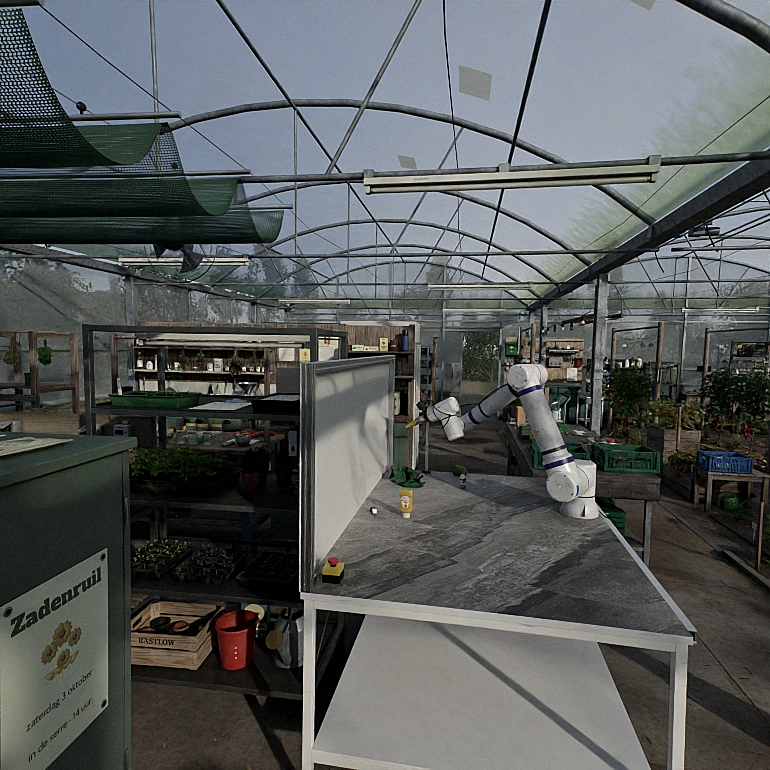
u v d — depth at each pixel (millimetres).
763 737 2354
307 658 1879
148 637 2477
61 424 2988
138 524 4830
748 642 3087
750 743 2316
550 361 11692
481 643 2579
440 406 3113
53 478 814
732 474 5396
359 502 2791
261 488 2544
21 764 783
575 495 2555
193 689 2566
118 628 981
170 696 2518
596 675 2360
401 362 6312
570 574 2040
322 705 2458
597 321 5945
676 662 1652
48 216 1798
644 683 2678
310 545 1832
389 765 1855
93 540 905
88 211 1718
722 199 3009
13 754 769
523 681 2301
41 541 797
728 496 5609
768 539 4498
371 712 2092
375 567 2065
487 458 7864
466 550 2252
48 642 816
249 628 2455
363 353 6379
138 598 2935
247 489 2488
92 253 6057
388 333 6309
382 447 3456
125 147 1390
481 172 2238
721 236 9300
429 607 1772
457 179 2240
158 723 2346
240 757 2160
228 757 2160
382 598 1816
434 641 2587
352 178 2331
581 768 1852
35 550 787
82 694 896
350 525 2537
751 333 24353
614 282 5917
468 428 3176
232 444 4242
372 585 1911
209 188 1878
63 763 866
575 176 2171
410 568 2061
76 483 861
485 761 1867
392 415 3640
